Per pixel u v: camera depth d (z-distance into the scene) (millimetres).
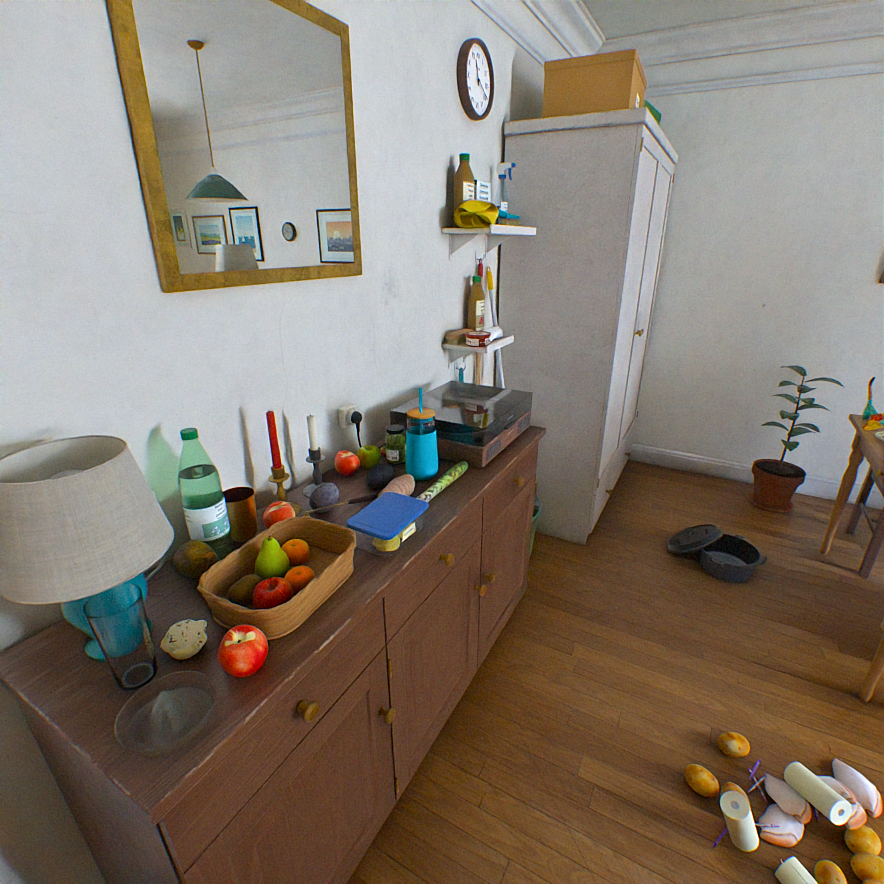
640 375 3244
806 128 2551
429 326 1883
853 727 1601
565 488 2535
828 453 2990
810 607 2143
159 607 922
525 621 2071
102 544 687
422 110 1591
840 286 2699
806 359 2889
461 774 1469
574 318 2227
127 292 905
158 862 717
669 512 2911
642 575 2358
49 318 804
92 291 853
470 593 1496
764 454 3169
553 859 1260
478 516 1430
